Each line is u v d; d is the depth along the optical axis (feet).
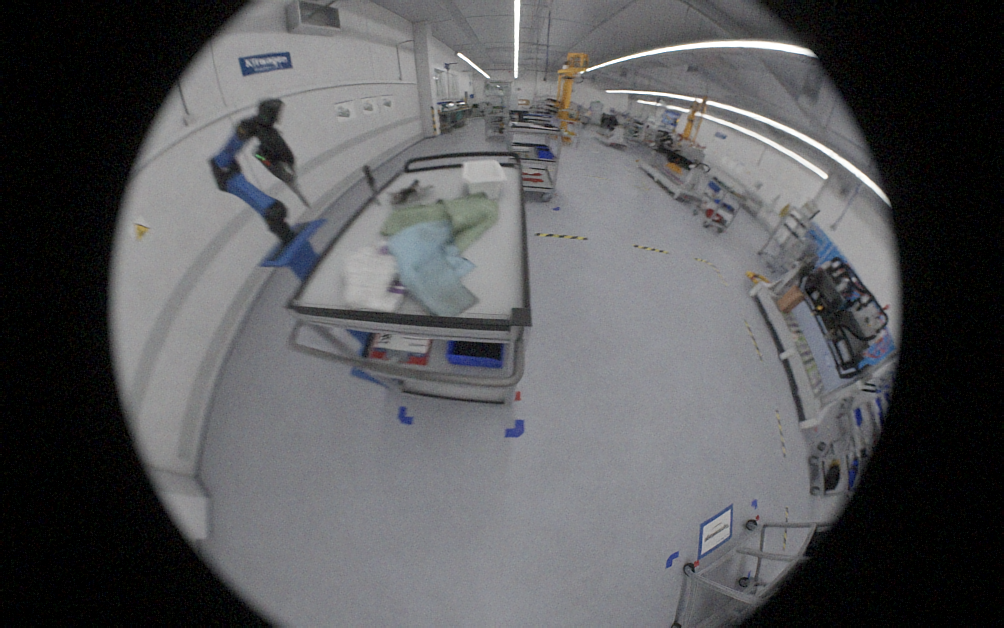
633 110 33.208
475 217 1.491
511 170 2.389
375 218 1.736
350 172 9.498
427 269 1.223
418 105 14.868
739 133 12.083
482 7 6.043
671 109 24.701
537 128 5.222
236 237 3.368
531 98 35.674
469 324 1.004
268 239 5.010
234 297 3.590
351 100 6.831
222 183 0.580
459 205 1.614
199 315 2.023
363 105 8.021
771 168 9.259
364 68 6.185
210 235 2.193
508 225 1.580
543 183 7.445
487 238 1.477
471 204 1.528
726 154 16.445
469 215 1.447
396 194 1.859
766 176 10.592
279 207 1.198
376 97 8.798
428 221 1.553
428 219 1.549
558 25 8.768
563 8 5.515
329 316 1.046
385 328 1.102
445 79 18.606
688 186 9.199
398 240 1.221
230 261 3.268
